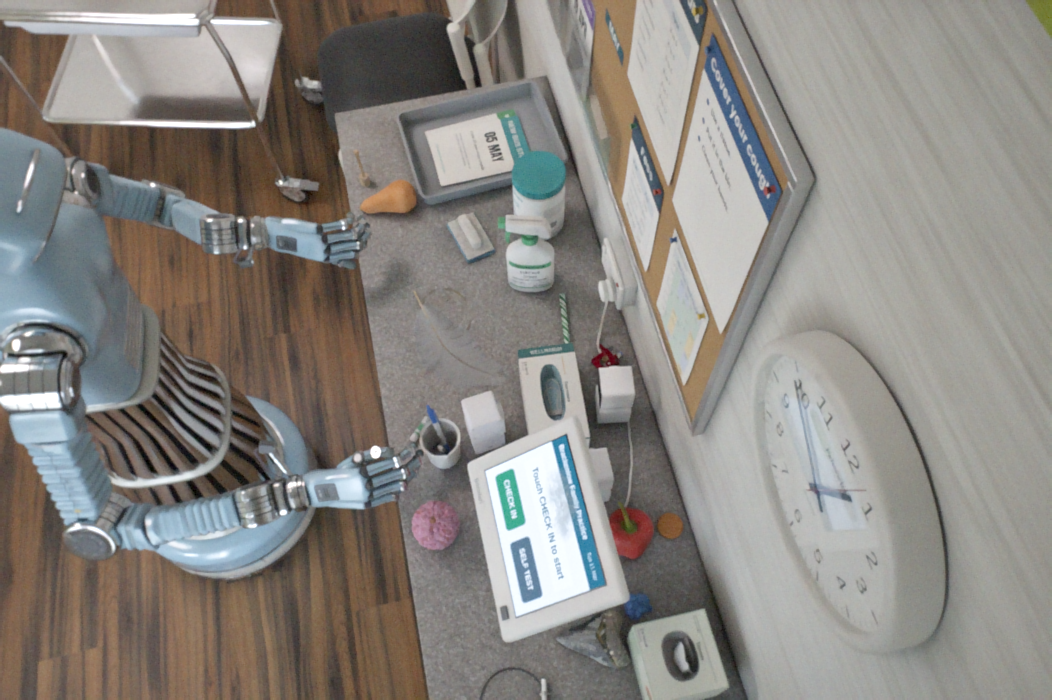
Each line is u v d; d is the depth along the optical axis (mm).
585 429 1560
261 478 2189
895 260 693
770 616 1214
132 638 2361
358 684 2295
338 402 2668
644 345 1631
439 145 1965
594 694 1437
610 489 1534
